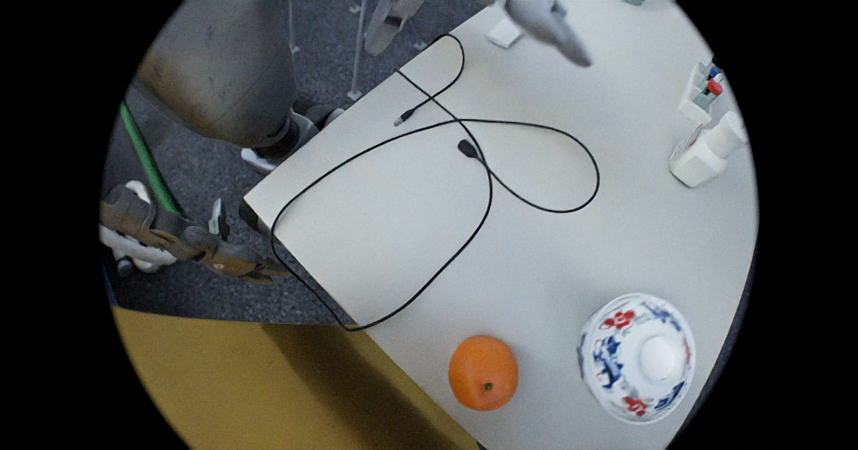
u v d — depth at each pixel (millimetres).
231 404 186
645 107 415
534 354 299
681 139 395
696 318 305
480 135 395
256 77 345
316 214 357
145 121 1510
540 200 361
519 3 132
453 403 283
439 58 448
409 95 421
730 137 271
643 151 386
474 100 417
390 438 350
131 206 339
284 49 375
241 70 318
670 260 331
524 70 438
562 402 281
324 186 370
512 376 254
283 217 356
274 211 359
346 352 522
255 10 293
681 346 224
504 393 249
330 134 398
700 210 354
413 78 433
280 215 349
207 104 306
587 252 337
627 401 216
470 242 342
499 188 367
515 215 354
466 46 458
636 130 399
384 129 400
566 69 440
